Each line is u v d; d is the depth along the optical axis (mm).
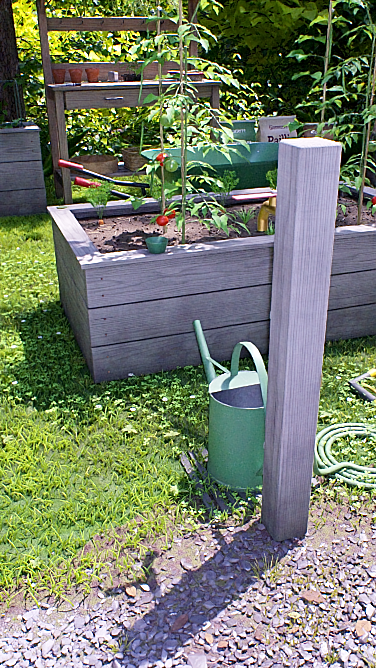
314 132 5171
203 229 2579
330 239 1213
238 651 1254
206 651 1256
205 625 1305
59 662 1239
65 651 1250
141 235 2506
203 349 1945
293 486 1453
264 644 1267
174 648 1257
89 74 4382
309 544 1518
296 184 1147
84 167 4453
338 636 1279
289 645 1260
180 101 2085
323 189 1163
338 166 1154
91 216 2786
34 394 2164
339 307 2459
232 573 1430
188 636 1285
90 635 1290
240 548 1510
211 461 1715
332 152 1138
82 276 2119
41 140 6298
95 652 1261
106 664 1236
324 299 1266
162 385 2194
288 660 1234
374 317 2540
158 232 2545
